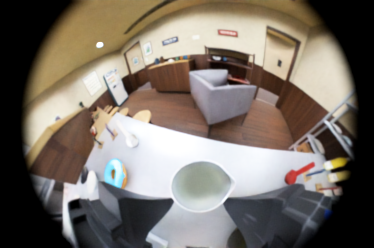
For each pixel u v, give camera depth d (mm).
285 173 63
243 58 1059
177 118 1467
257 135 1011
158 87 2089
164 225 52
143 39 1141
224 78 1133
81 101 653
